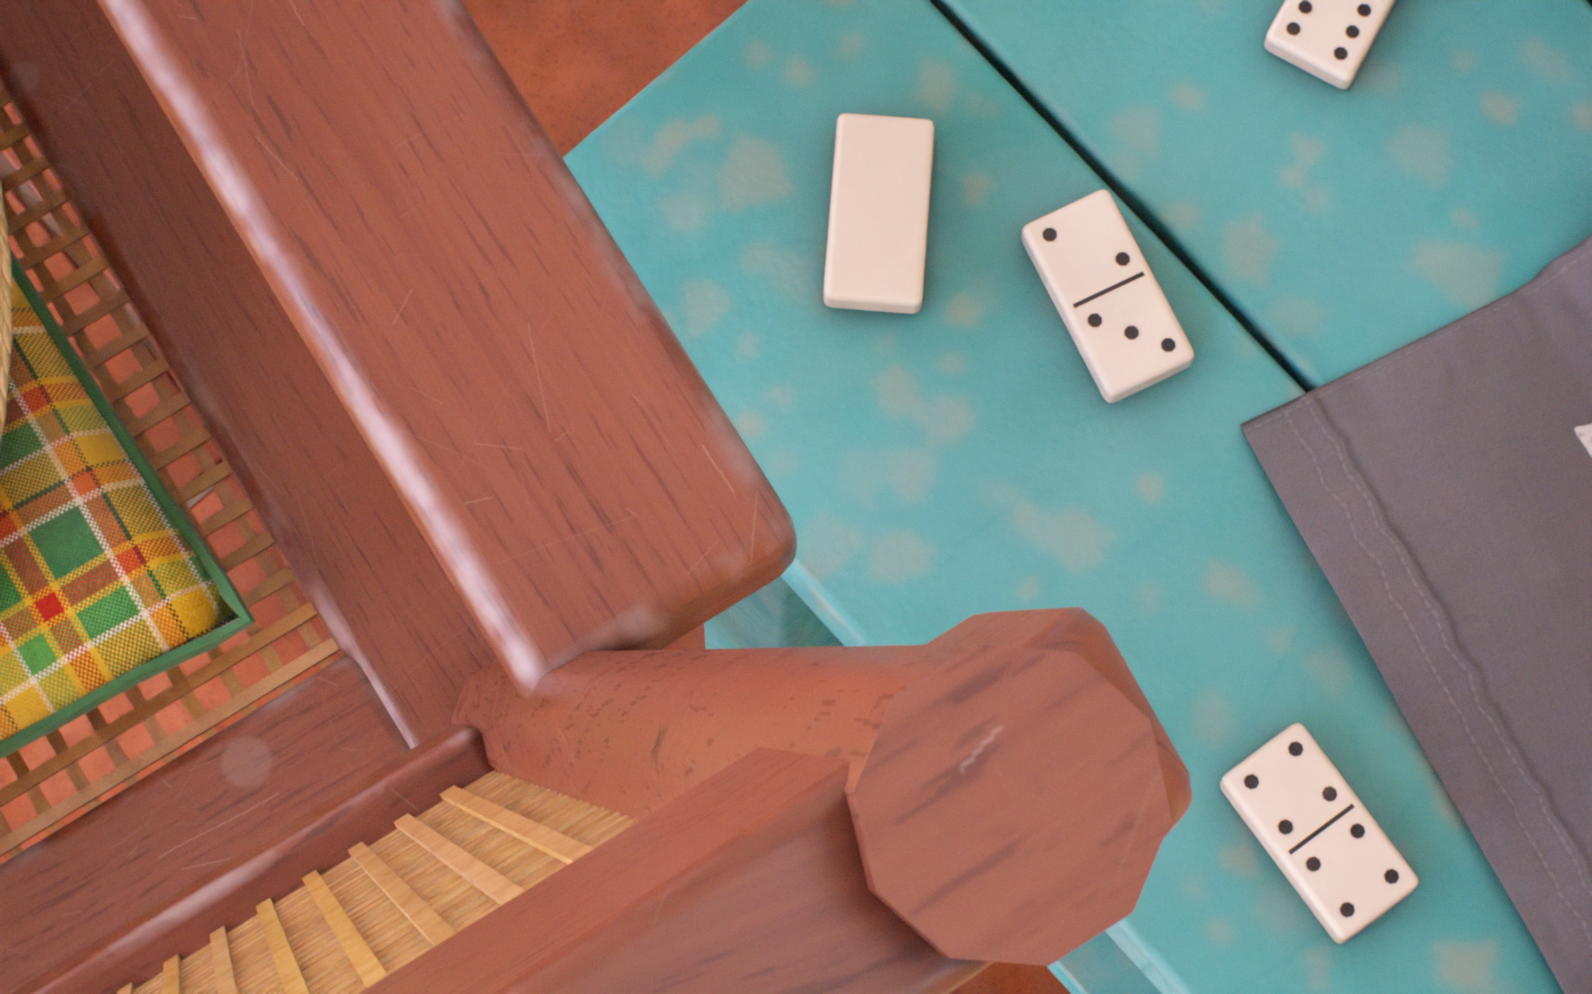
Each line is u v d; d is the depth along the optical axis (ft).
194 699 3.662
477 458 2.884
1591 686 3.118
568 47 5.257
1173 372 3.203
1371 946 3.102
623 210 3.255
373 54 2.960
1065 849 1.465
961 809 1.460
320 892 2.952
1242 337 3.223
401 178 2.936
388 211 2.930
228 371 3.711
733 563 2.866
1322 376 3.214
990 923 1.462
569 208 2.931
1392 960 3.099
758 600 4.070
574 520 2.872
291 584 5.086
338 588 3.660
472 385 2.897
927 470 3.199
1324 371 3.215
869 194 3.223
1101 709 1.468
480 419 2.891
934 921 1.459
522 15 5.269
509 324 2.908
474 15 5.270
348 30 2.965
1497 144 3.261
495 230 2.925
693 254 3.246
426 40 2.962
